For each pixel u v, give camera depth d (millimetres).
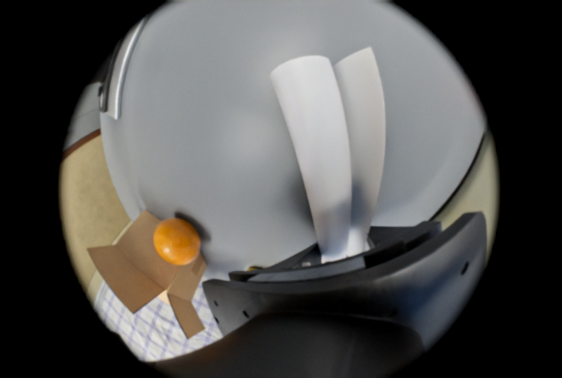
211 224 150
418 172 74
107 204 329
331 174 60
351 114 54
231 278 54
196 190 120
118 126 76
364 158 60
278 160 92
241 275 51
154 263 121
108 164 130
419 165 71
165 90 61
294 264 70
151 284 91
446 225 64
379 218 110
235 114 76
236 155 93
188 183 116
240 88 65
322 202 72
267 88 64
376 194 54
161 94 63
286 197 110
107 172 297
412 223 109
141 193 150
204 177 109
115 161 118
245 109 73
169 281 115
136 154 103
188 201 133
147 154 101
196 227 163
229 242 169
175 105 71
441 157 57
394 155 74
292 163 92
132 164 114
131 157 107
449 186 68
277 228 135
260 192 110
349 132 64
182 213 150
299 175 96
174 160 102
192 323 108
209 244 188
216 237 168
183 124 81
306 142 55
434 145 56
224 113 75
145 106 67
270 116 75
